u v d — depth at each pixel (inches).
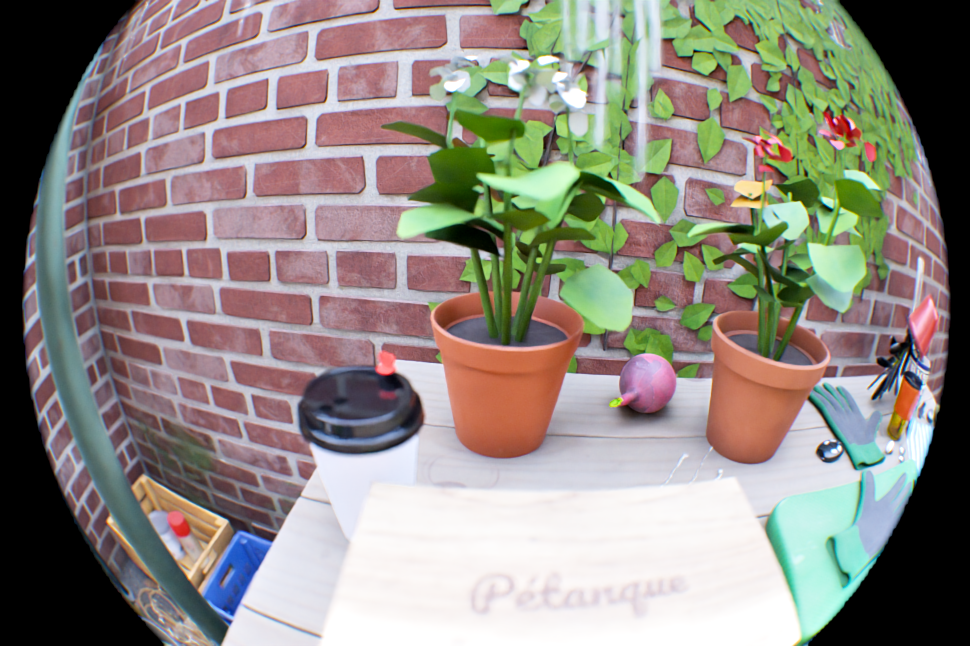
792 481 14.92
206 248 28.46
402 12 22.19
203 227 27.85
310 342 29.92
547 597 7.70
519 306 18.26
